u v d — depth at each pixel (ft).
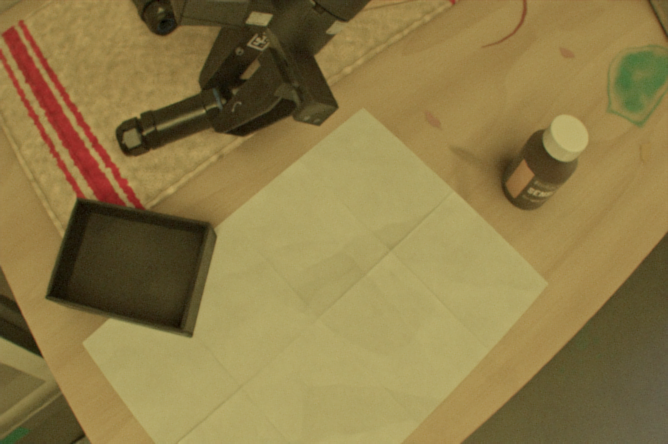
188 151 1.327
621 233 1.252
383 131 1.356
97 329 1.179
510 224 1.264
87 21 1.503
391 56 1.445
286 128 1.362
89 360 1.154
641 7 1.549
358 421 1.106
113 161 1.321
